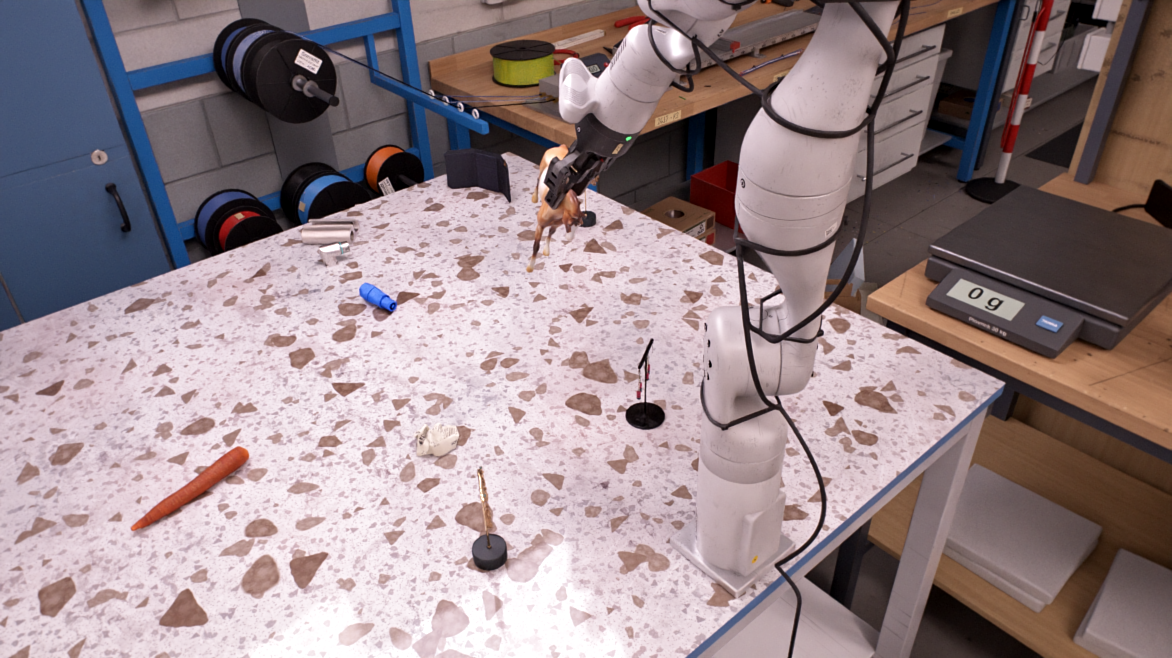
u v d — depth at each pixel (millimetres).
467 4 2629
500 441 1194
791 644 991
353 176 2549
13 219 1604
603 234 1692
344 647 926
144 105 2151
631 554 1016
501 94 2460
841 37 602
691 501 1083
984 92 3618
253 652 926
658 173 3545
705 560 988
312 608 971
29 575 1029
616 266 1585
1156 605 1620
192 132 2255
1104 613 1610
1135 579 1671
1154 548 1803
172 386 1334
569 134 2180
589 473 1133
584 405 1251
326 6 2346
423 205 1838
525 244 1671
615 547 1026
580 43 2857
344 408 1270
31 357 1418
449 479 1135
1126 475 1982
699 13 767
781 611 1727
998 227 1527
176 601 987
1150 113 1713
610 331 1408
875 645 1653
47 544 1069
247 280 1601
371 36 2399
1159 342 1340
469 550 1032
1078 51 4526
